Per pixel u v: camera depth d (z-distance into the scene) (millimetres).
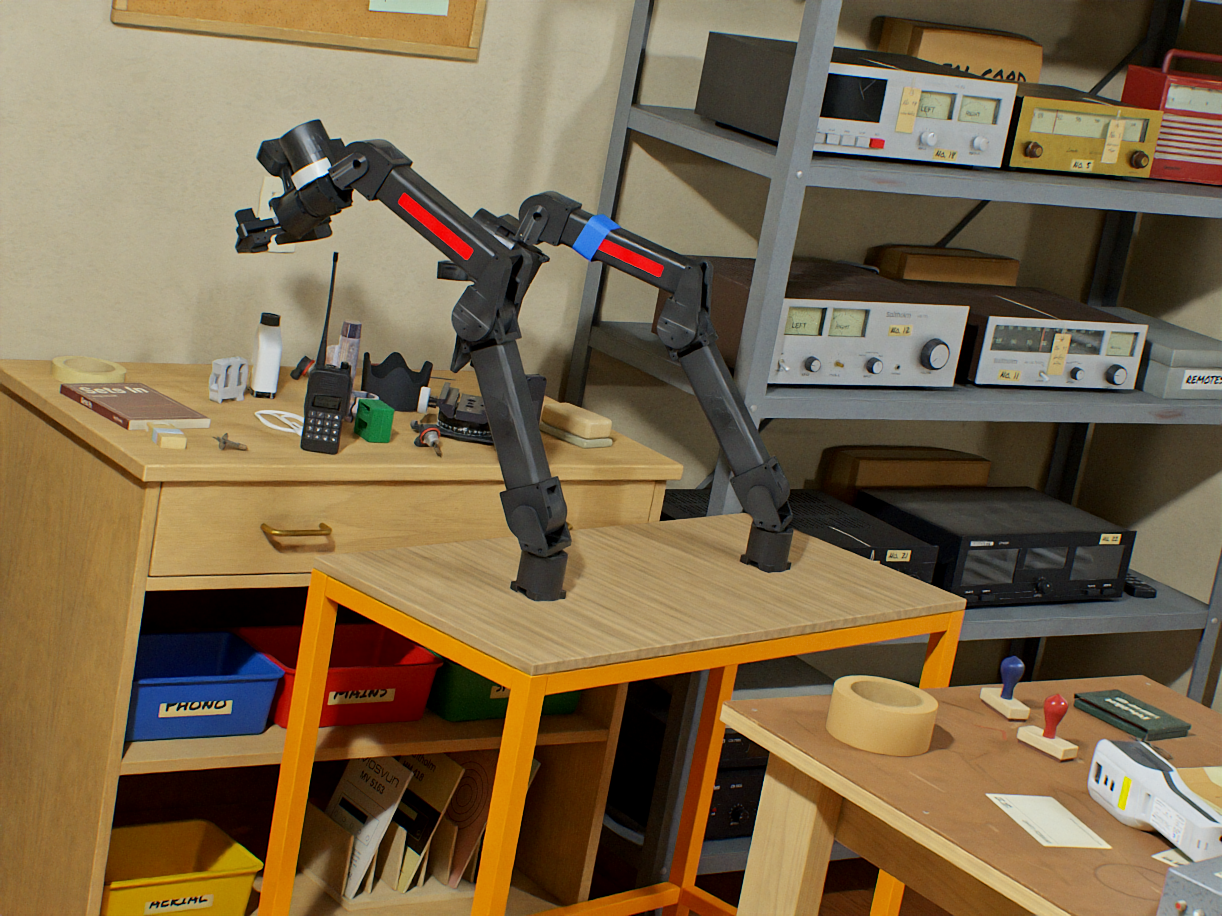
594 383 4647
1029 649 5408
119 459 3647
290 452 3776
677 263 3887
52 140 3960
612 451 4111
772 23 4631
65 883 3817
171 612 4280
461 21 4272
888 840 2855
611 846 4498
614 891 4644
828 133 4228
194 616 4306
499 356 3571
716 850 4491
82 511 3771
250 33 4067
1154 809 2754
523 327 4529
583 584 3711
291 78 4148
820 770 2821
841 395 4350
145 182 4063
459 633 3434
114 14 3938
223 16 4040
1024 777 2881
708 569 3891
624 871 4737
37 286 4015
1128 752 2813
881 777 2802
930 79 4300
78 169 3996
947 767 2868
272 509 3735
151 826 4064
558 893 4310
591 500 4044
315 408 3779
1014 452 5269
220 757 3814
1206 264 5144
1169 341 4854
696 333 3889
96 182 4018
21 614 3930
